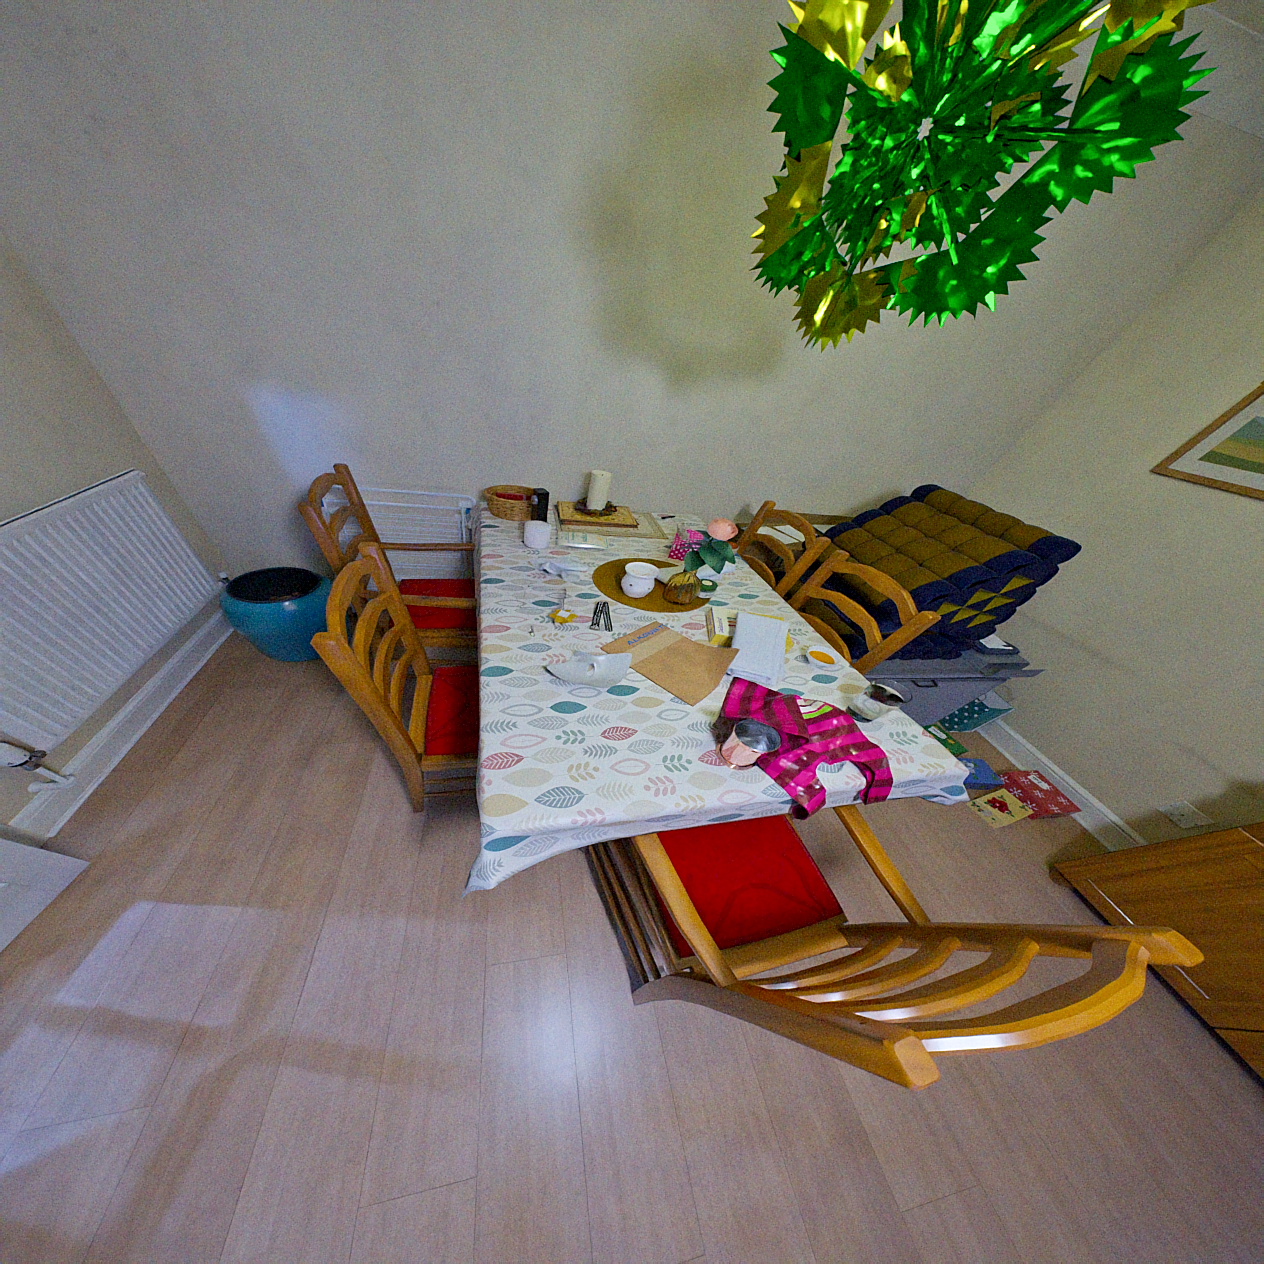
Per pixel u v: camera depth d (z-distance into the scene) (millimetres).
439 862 1201
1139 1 390
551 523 1602
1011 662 1521
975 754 1854
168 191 997
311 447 1497
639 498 1846
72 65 852
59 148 929
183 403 1340
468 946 1053
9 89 864
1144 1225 838
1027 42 426
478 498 1743
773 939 821
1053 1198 850
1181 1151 930
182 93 894
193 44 851
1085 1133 933
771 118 1030
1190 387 1393
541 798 680
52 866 994
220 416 1383
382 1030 913
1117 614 1552
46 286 1094
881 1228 791
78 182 969
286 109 927
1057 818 1630
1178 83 405
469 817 1318
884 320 1415
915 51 424
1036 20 416
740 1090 913
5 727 966
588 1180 790
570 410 1513
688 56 942
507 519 1566
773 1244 761
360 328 1248
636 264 1215
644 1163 815
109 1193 712
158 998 906
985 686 1630
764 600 1332
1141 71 409
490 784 689
